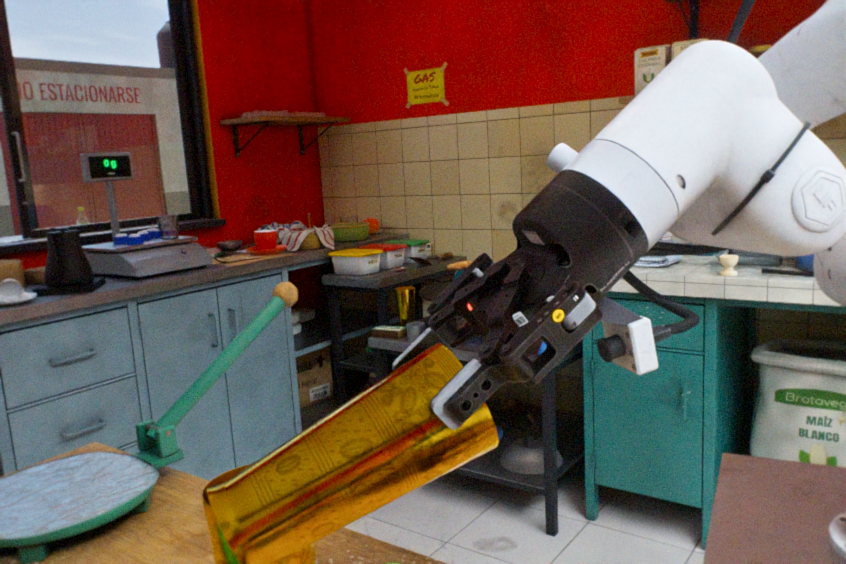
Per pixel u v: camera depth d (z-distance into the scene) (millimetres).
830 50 502
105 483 798
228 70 3109
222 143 3105
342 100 3436
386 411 408
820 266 720
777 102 443
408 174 3277
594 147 442
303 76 3469
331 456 397
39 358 1991
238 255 2809
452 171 3133
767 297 1930
